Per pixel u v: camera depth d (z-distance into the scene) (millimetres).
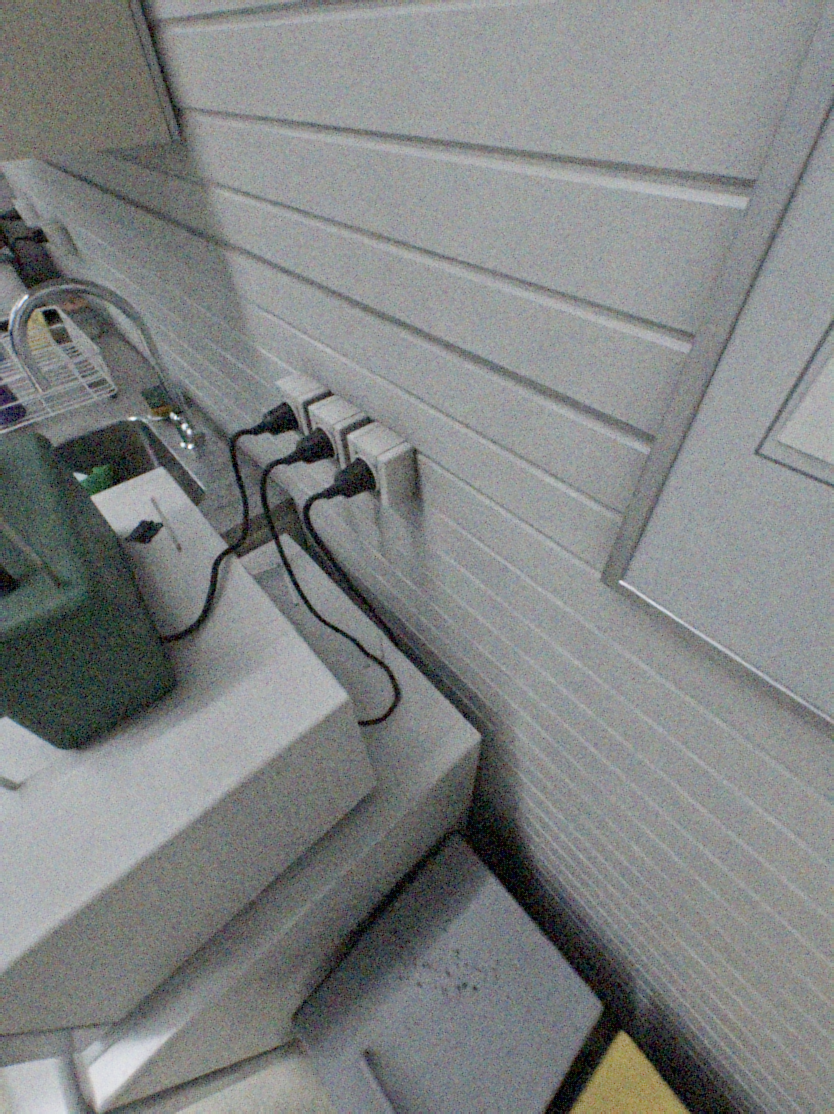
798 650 263
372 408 519
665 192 217
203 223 612
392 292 396
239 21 377
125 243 935
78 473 1032
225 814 383
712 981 590
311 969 727
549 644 485
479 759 863
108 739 398
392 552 683
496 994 716
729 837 419
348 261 421
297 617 804
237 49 392
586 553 376
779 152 169
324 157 377
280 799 437
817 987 431
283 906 534
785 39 167
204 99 466
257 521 905
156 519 584
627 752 475
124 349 1406
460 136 279
